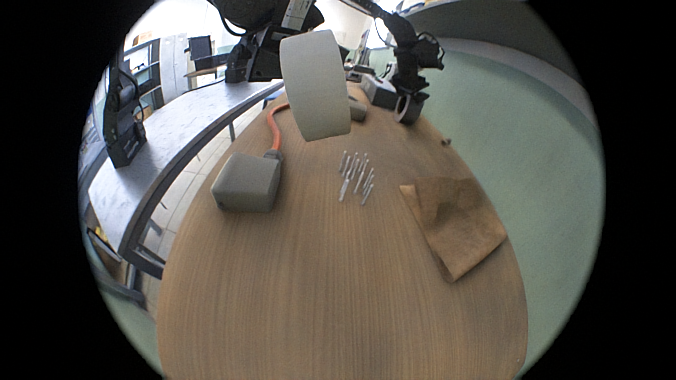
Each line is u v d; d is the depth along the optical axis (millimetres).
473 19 170
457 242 199
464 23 228
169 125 235
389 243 196
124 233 67
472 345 91
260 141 282
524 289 146
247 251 149
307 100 100
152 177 139
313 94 98
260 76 137
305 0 109
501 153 316
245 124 1757
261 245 158
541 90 124
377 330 118
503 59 218
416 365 85
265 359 76
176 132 222
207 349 57
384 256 182
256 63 125
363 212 222
